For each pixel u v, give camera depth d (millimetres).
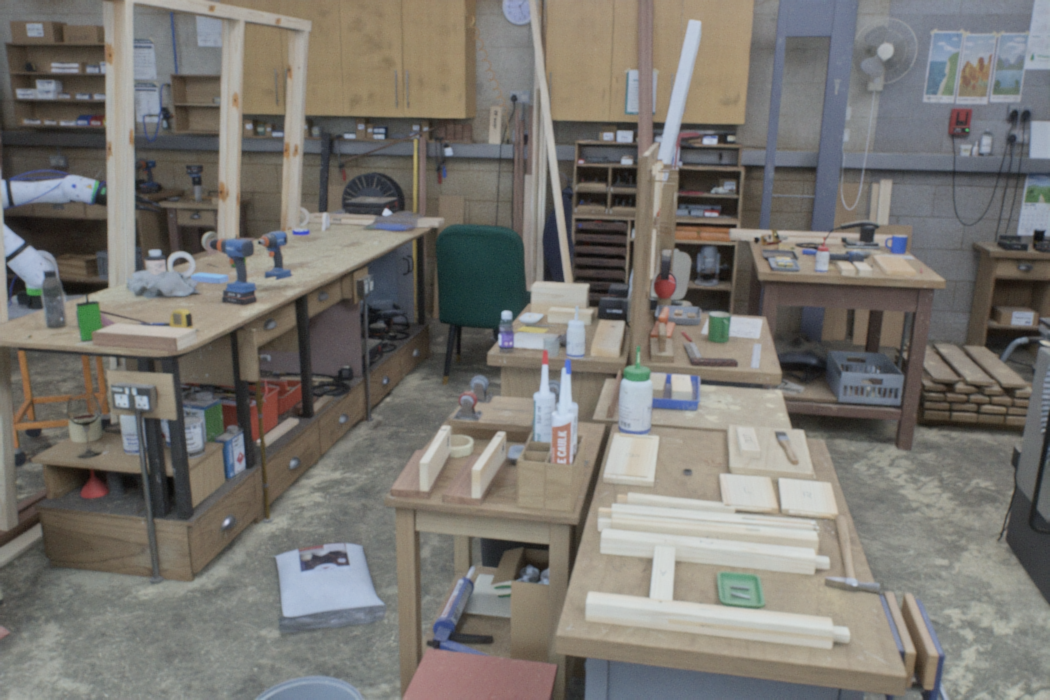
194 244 7345
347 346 4719
